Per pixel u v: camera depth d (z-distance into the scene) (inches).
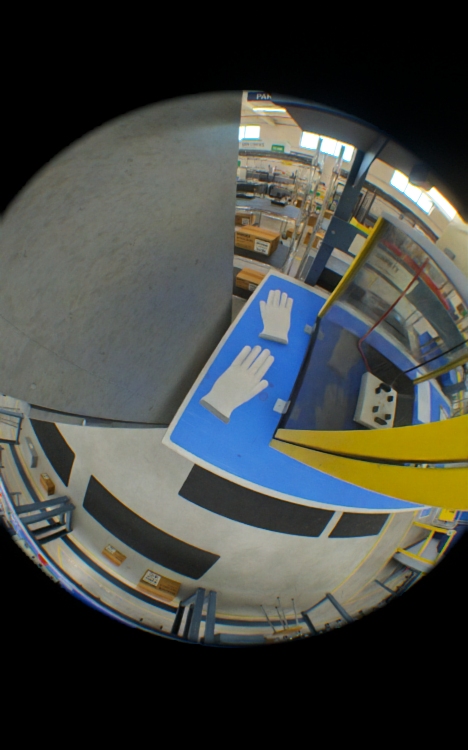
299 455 7.22
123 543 25.81
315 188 20.11
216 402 14.56
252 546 31.72
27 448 26.93
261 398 15.07
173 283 8.07
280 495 11.81
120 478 38.12
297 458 7.23
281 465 12.87
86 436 41.69
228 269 13.43
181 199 4.37
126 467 40.03
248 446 13.46
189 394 14.98
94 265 3.33
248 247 39.67
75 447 39.05
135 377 8.83
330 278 34.72
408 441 1.99
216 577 23.64
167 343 10.73
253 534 33.98
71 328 3.65
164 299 8.14
